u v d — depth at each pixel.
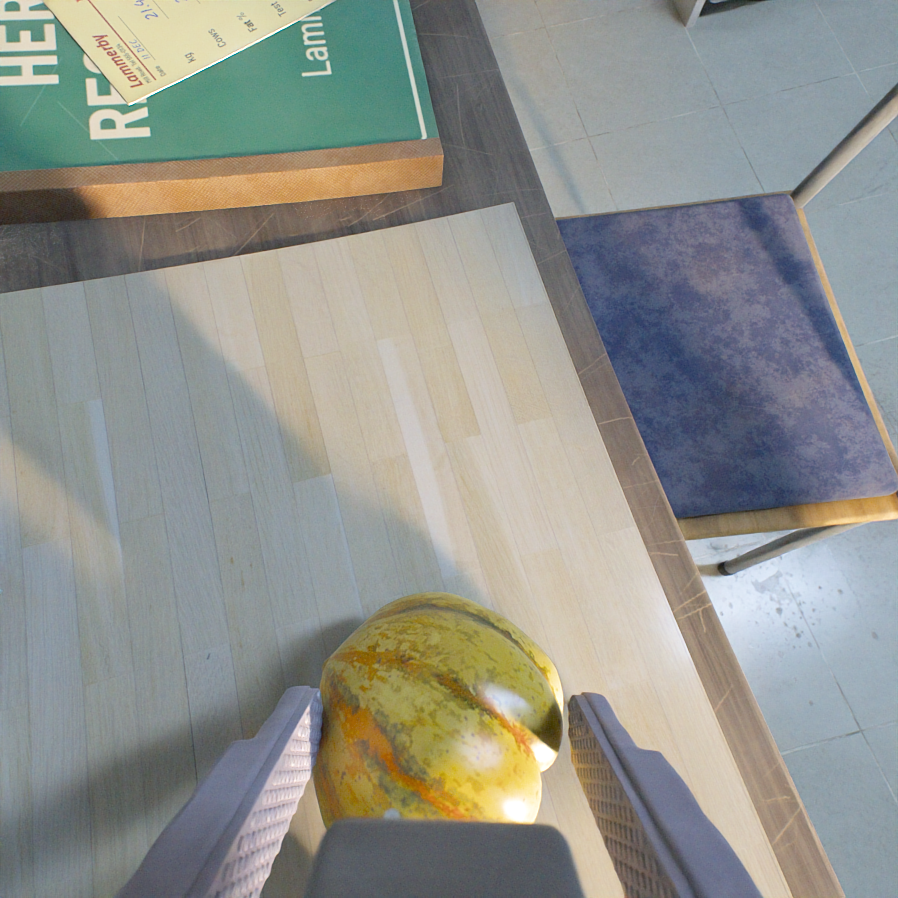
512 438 0.323
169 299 0.340
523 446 0.322
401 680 0.205
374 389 0.329
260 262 0.350
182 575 0.293
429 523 0.307
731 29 1.469
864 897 0.935
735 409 0.648
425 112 0.362
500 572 0.300
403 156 0.351
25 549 0.295
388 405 0.326
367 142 0.353
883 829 0.963
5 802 0.263
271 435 0.318
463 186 0.375
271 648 0.285
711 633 0.297
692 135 1.373
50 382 0.321
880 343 1.227
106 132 0.345
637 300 0.685
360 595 0.294
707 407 0.647
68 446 0.311
